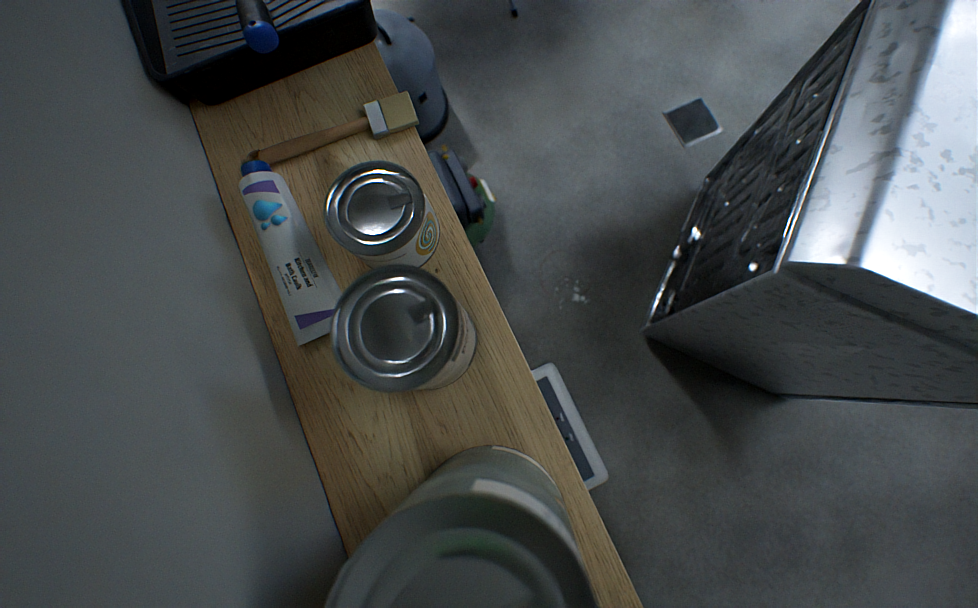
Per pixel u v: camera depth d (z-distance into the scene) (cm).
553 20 185.1
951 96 66.0
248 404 36.5
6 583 17.1
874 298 65.8
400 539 23.4
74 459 21.5
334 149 49.1
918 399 92.8
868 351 81.5
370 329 32.4
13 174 25.3
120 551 21.7
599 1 186.9
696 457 147.3
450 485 26.2
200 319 35.5
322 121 49.9
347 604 22.8
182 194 41.2
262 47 42.2
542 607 22.5
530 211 167.0
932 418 148.9
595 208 166.8
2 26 29.5
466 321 37.1
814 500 143.9
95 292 27.1
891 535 141.4
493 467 31.5
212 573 26.1
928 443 147.2
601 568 39.7
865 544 141.0
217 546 27.3
